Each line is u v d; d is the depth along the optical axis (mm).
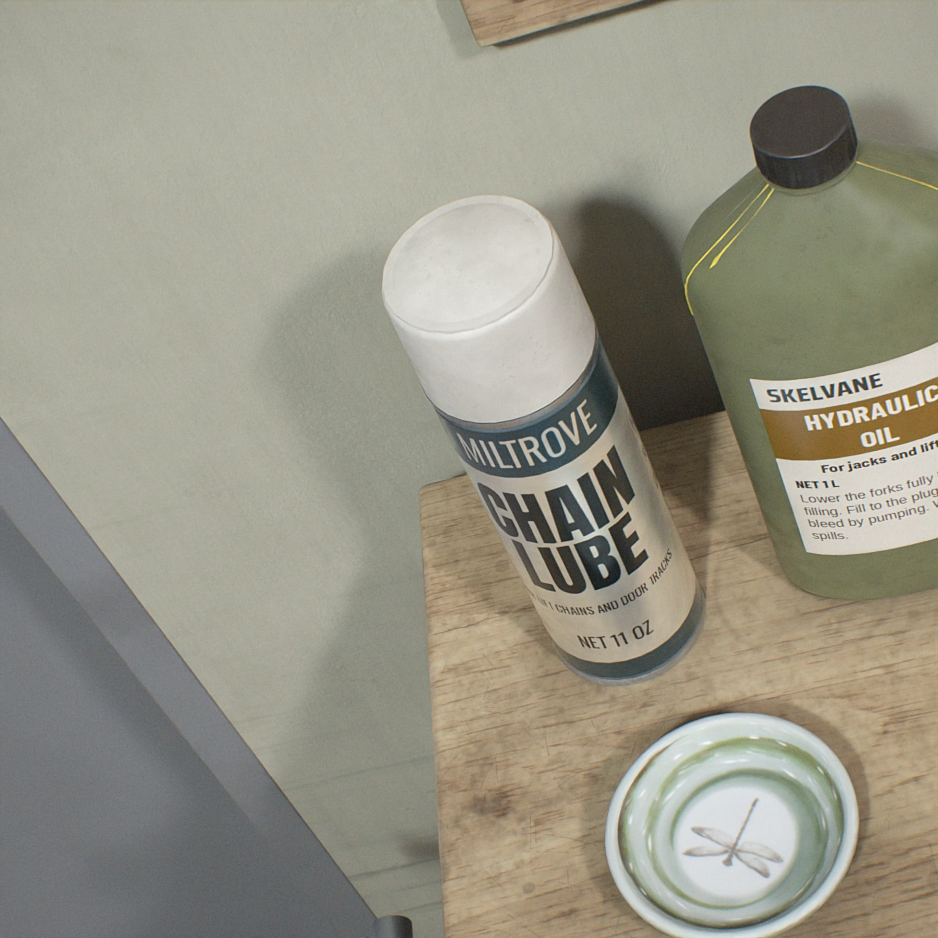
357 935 1414
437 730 931
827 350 776
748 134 902
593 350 787
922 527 859
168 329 970
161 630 1145
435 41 855
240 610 1135
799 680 891
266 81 865
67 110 871
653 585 875
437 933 1418
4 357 978
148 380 995
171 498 1061
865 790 854
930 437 818
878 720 870
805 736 848
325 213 922
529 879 875
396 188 913
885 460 825
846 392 794
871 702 875
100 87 863
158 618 1136
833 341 773
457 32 852
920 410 805
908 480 836
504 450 794
